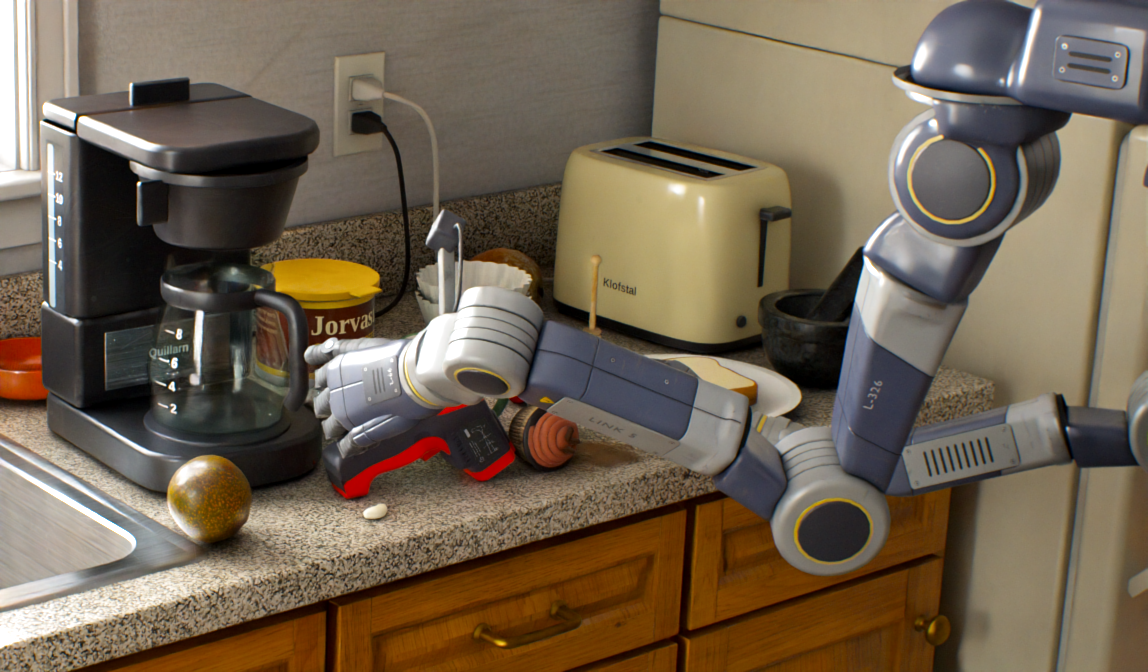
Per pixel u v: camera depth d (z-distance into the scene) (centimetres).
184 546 219.0
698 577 251.8
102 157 233.7
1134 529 266.4
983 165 176.7
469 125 298.3
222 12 272.4
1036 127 175.7
